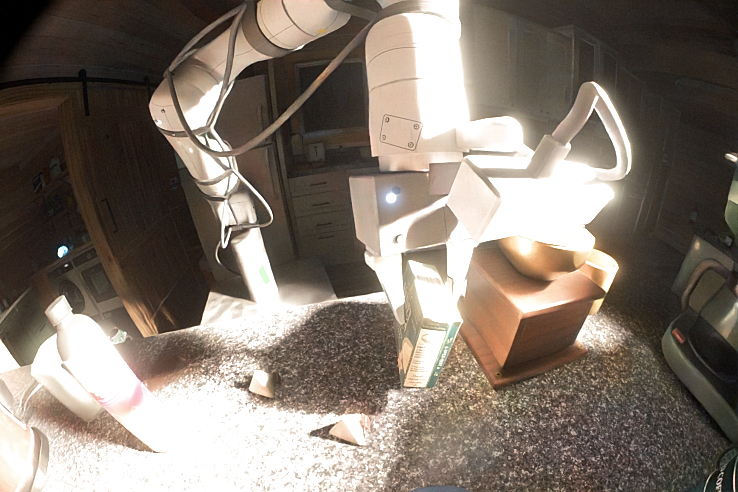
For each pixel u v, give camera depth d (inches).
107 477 6.62
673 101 71.65
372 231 7.24
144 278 53.76
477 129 5.29
